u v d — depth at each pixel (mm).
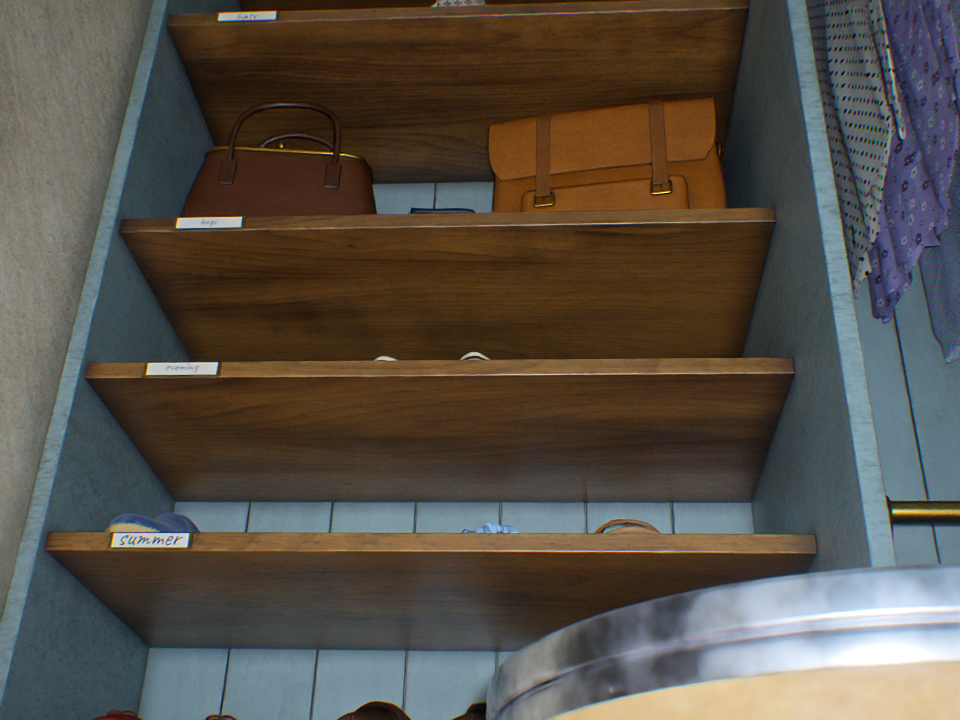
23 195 1313
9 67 1282
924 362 1731
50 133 1384
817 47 1746
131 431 1495
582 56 1703
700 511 1634
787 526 1370
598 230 1452
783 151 1374
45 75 1372
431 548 1236
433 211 1540
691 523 1626
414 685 1536
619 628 488
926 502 1304
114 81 1583
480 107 1803
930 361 1731
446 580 1312
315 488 1635
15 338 1291
